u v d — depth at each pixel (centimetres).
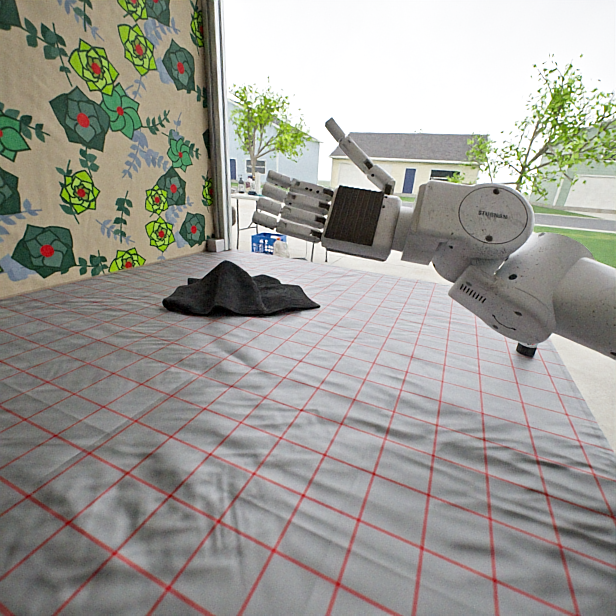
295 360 43.9
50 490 24.3
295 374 40.8
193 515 23.2
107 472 26.0
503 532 23.6
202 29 82.3
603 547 23.0
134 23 66.9
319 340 49.8
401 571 20.7
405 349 48.9
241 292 59.8
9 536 21.2
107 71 64.2
